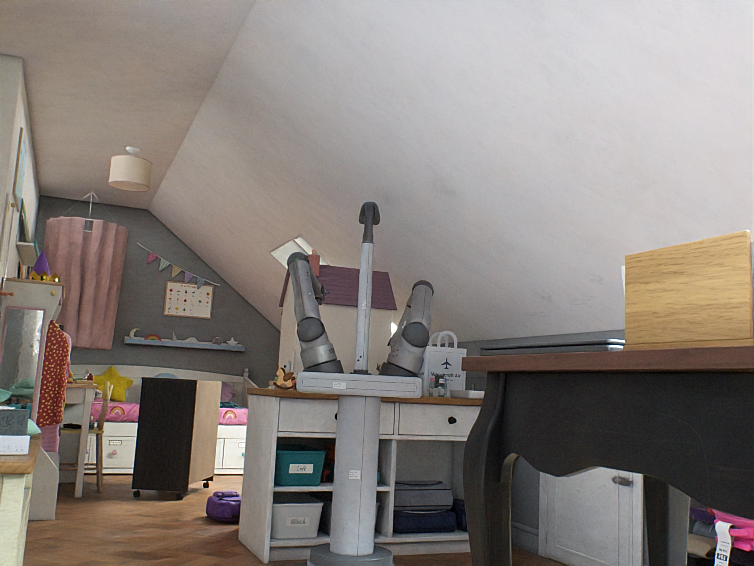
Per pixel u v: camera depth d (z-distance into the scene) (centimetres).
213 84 395.8
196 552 327.9
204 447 498.8
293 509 326.0
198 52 358.8
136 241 692.0
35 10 325.3
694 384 87.2
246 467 358.8
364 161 354.4
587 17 207.0
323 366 287.4
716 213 233.2
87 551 319.5
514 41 231.8
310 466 331.6
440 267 390.7
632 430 95.8
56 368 400.0
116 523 383.3
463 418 360.1
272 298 658.3
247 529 344.7
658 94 211.9
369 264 293.8
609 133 236.2
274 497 360.2
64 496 459.2
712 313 83.6
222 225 584.3
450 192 325.9
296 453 328.9
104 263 609.7
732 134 206.2
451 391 380.6
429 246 379.9
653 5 190.9
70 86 409.4
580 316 336.7
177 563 306.6
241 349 707.6
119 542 339.9
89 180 605.5
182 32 338.9
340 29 285.3
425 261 396.8
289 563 316.4
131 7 318.4
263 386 723.7
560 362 103.1
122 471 572.8
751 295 79.6
